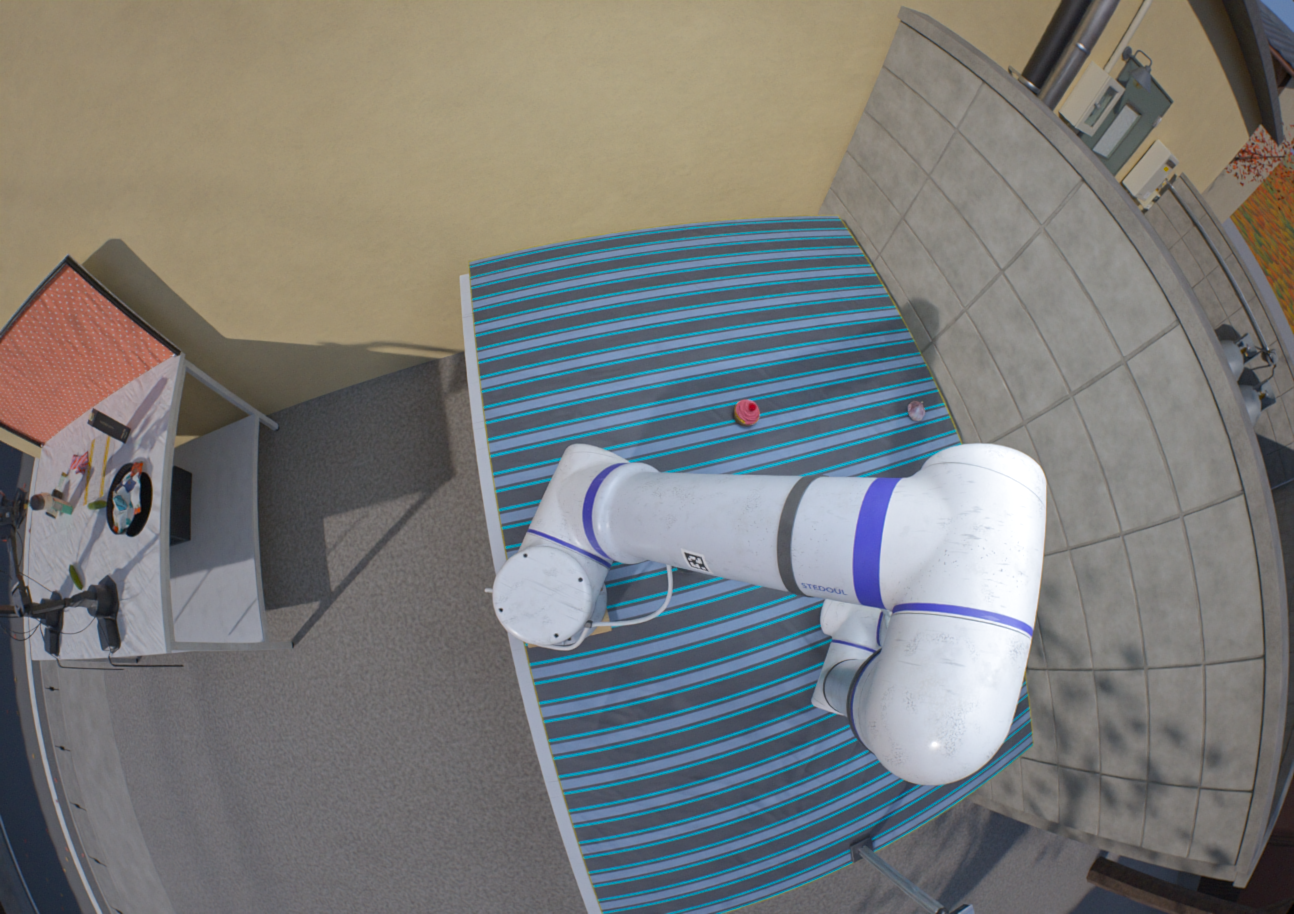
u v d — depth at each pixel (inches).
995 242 35.49
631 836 30.09
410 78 34.05
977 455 11.90
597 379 44.33
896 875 22.15
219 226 39.02
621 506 24.65
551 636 25.33
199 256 40.97
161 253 36.73
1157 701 18.50
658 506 22.45
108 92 15.07
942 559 11.45
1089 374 28.23
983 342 42.31
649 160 54.32
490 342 45.71
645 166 55.22
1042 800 31.98
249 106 27.95
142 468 43.35
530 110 42.81
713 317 47.13
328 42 26.21
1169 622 19.07
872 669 13.77
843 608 31.50
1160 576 20.89
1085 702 28.90
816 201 67.68
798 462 41.73
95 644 33.53
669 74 41.72
